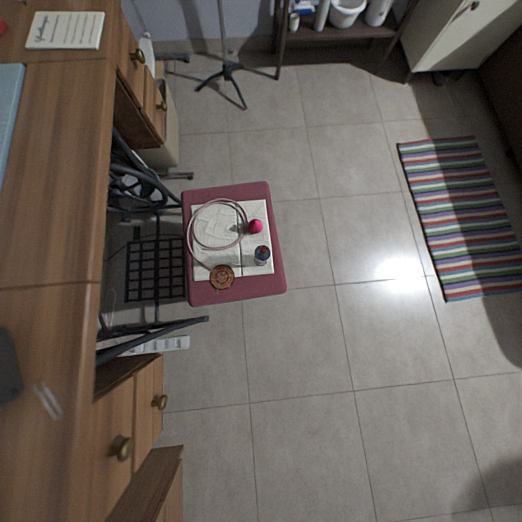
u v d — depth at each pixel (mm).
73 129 299
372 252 1048
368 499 820
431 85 1299
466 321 979
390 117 1238
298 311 977
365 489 827
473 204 1111
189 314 966
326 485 828
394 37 1116
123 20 415
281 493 819
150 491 655
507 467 851
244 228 598
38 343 235
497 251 1054
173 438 855
